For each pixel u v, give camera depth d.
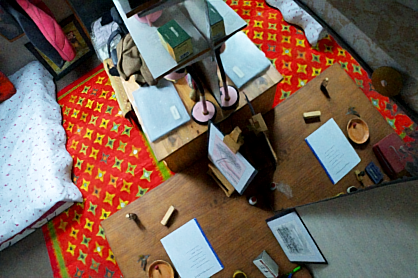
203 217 1.176
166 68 0.747
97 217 1.953
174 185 1.253
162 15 0.855
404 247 0.333
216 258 1.089
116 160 2.141
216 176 1.155
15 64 2.232
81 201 1.944
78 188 2.075
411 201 0.278
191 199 1.216
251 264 1.063
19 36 2.038
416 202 0.272
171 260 1.105
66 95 2.531
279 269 1.036
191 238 1.139
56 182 1.733
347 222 0.481
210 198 1.208
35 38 1.658
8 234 1.607
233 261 1.079
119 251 1.143
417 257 0.321
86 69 2.645
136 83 1.208
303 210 0.747
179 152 1.145
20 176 1.768
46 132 1.941
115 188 2.041
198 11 0.719
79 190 2.067
